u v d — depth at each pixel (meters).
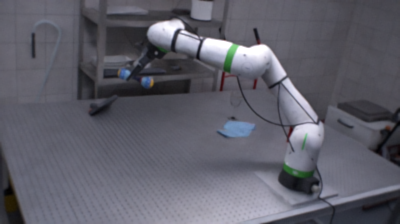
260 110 2.803
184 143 2.220
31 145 1.991
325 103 4.620
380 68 4.113
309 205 1.842
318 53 4.264
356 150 2.427
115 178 1.831
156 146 2.148
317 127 1.946
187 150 2.153
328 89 4.557
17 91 2.873
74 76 3.041
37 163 1.857
